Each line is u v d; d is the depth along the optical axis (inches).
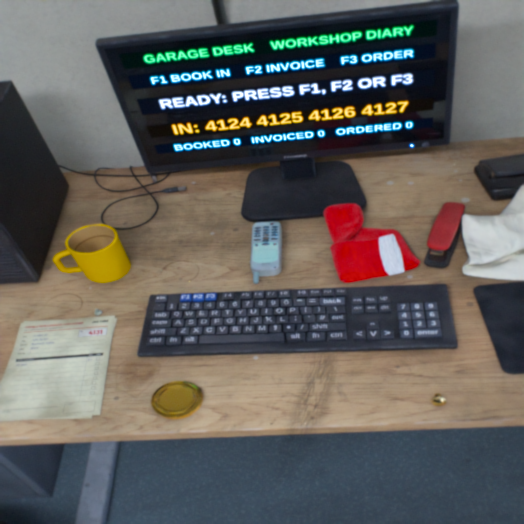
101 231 49.19
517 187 50.65
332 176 54.19
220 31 42.44
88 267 48.01
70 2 51.86
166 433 40.32
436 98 46.73
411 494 63.90
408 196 52.39
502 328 42.57
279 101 46.70
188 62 44.12
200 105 46.82
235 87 45.72
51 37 54.28
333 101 46.78
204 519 64.49
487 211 50.25
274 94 46.20
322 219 51.68
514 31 53.40
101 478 67.06
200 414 40.88
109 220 54.46
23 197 49.14
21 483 64.76
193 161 50.93
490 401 39.27
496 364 40.96
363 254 47.37
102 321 46.87
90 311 47.78
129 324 46.52
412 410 39.44
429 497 63.50
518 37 53.81
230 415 40.59
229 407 40.99
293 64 44.35
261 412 40.49
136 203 55.57
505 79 56.96
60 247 52.86
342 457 67.31
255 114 47.55
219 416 40.63
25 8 52.30
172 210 54.43
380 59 44.16
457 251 47.78
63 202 56.18
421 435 68.00
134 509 65.99
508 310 43.49
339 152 50.50
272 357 43.21
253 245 49.31
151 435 40.54
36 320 47.76
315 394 40.94
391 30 42.51
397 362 41.87
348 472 66.14
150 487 67.41
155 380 43.00
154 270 49.90
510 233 46.22
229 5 51.91
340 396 40.64
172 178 57.35
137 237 52.65
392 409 39.63
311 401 40.63
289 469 67.06
